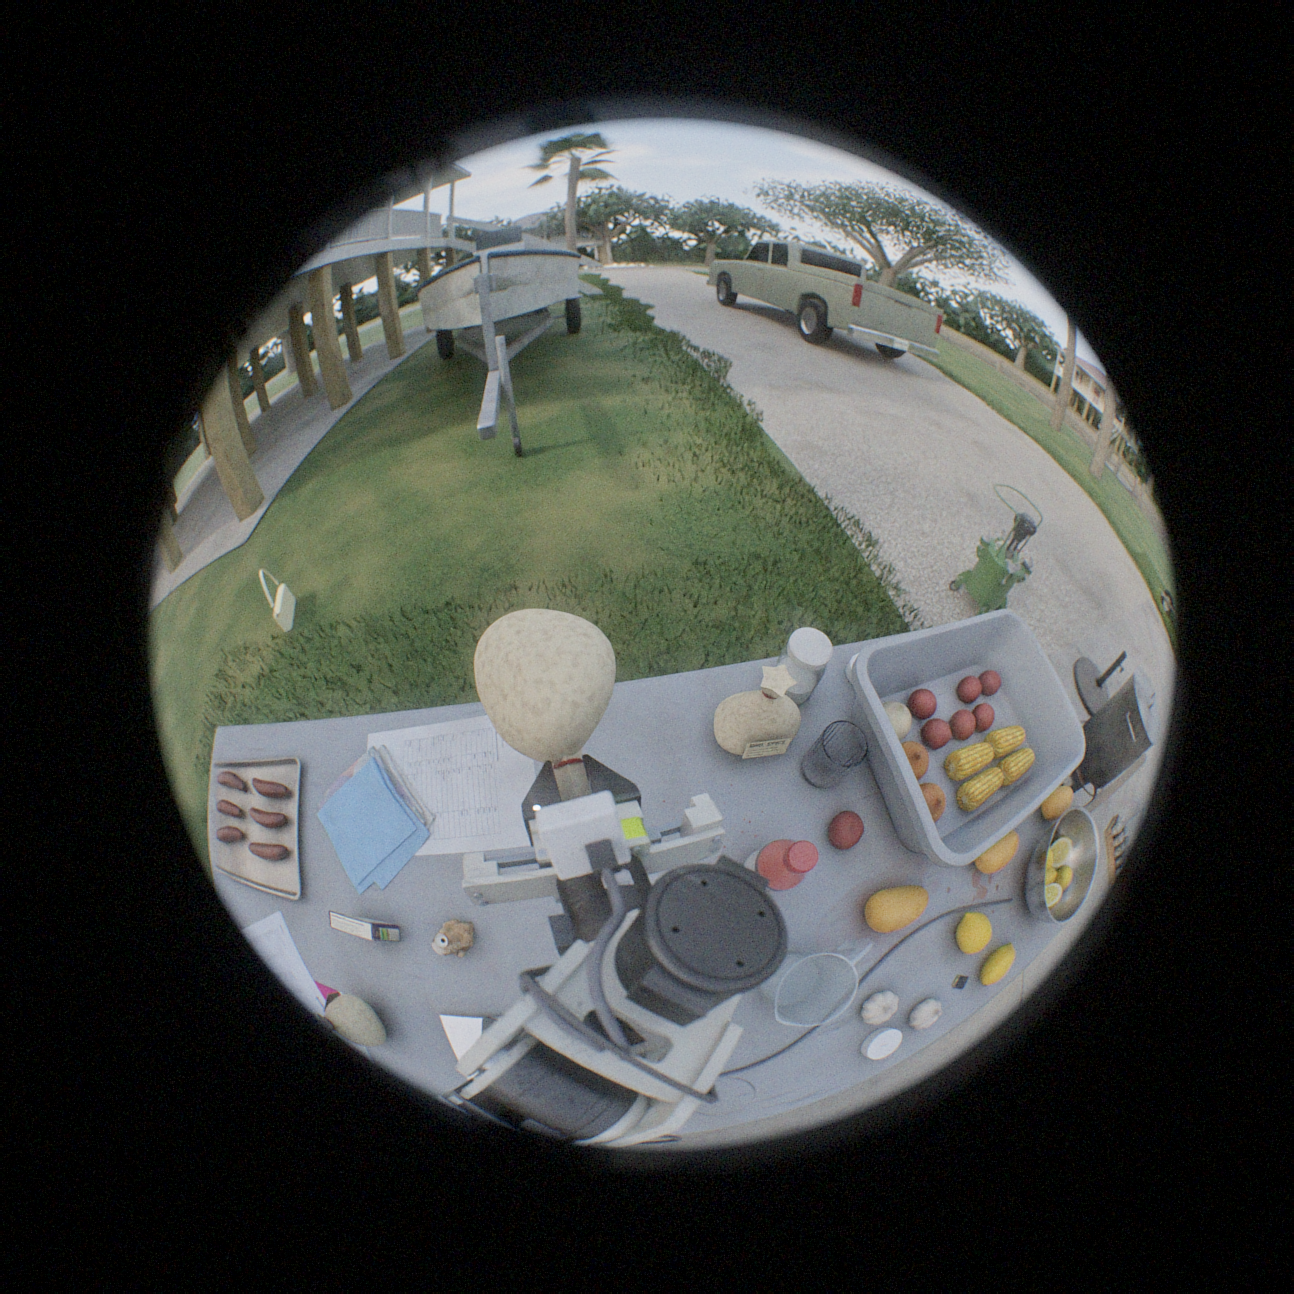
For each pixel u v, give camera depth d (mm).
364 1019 223
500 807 518
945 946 372
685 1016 92
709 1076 84
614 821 170
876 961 380
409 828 472
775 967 107
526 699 280
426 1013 308
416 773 536
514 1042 100
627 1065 87
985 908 394
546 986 110
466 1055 77
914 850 451
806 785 549
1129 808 919
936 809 459
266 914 310
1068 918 255
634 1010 113
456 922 396
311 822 455
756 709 497
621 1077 81
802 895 453
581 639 302
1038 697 542
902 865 465
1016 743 526
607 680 302
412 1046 255
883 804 525
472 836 489
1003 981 286
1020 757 502
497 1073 76
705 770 564
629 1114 71
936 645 574
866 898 442
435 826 491
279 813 429
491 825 502
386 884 423
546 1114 62
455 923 394
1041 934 318
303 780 496
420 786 525
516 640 296
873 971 367
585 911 179
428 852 466
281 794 453
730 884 139
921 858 468
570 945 168
